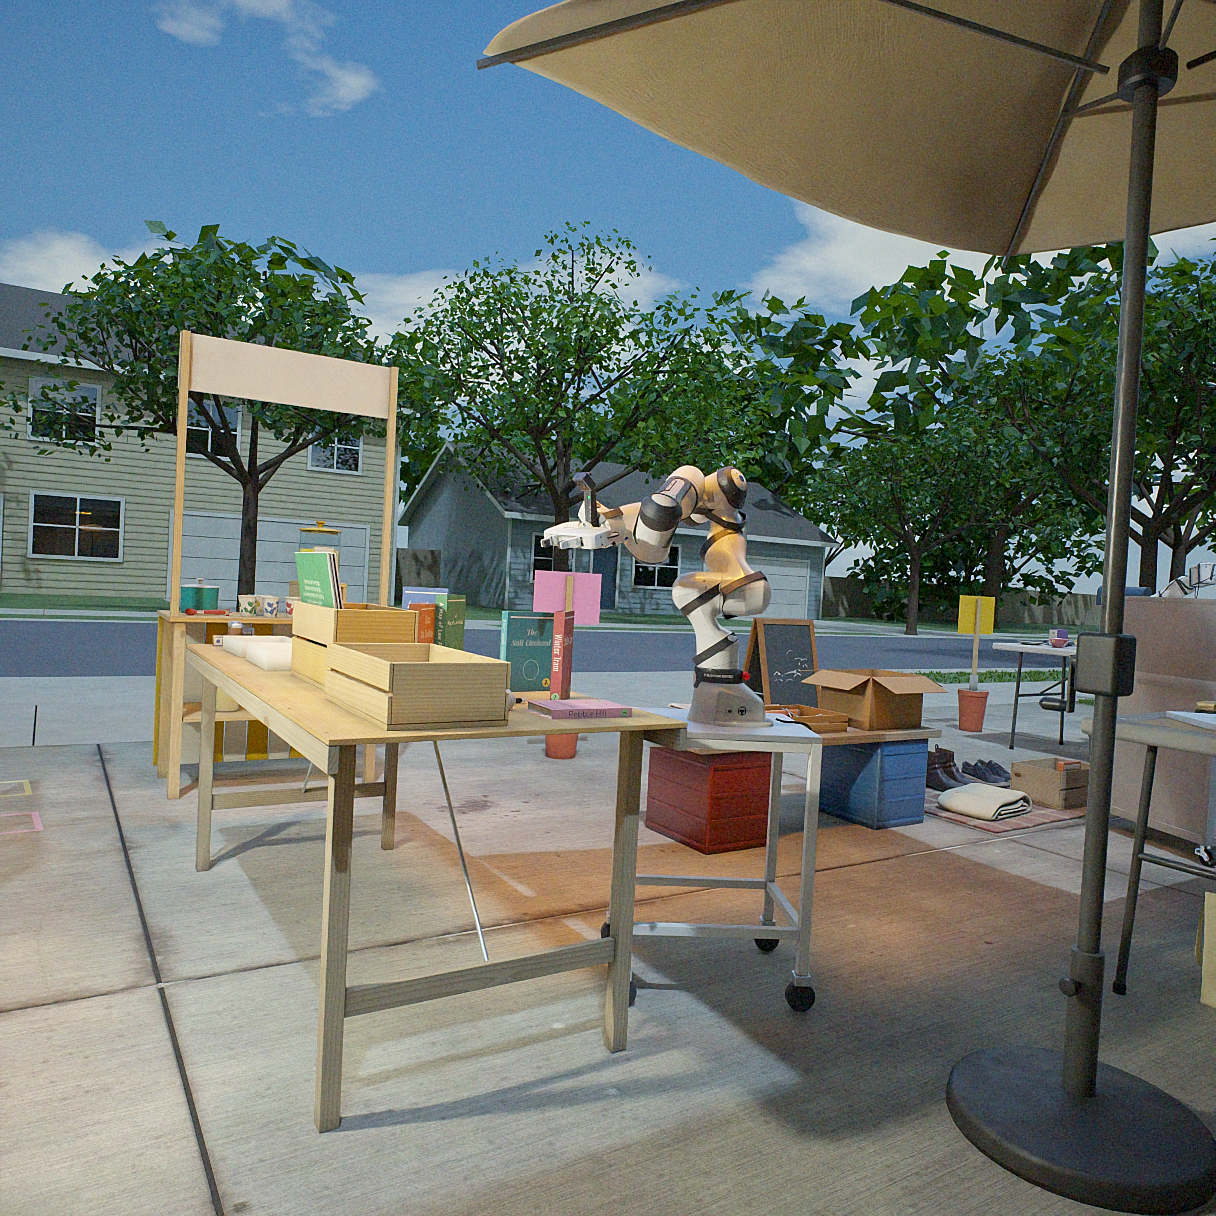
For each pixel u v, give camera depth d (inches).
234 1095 67.66
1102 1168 60.97
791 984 86.61
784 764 209.21
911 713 161.62
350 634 80.17
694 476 94.08
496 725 67.19
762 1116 68.70
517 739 222.91
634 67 80.59
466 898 111.71
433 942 97.86
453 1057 74.76
